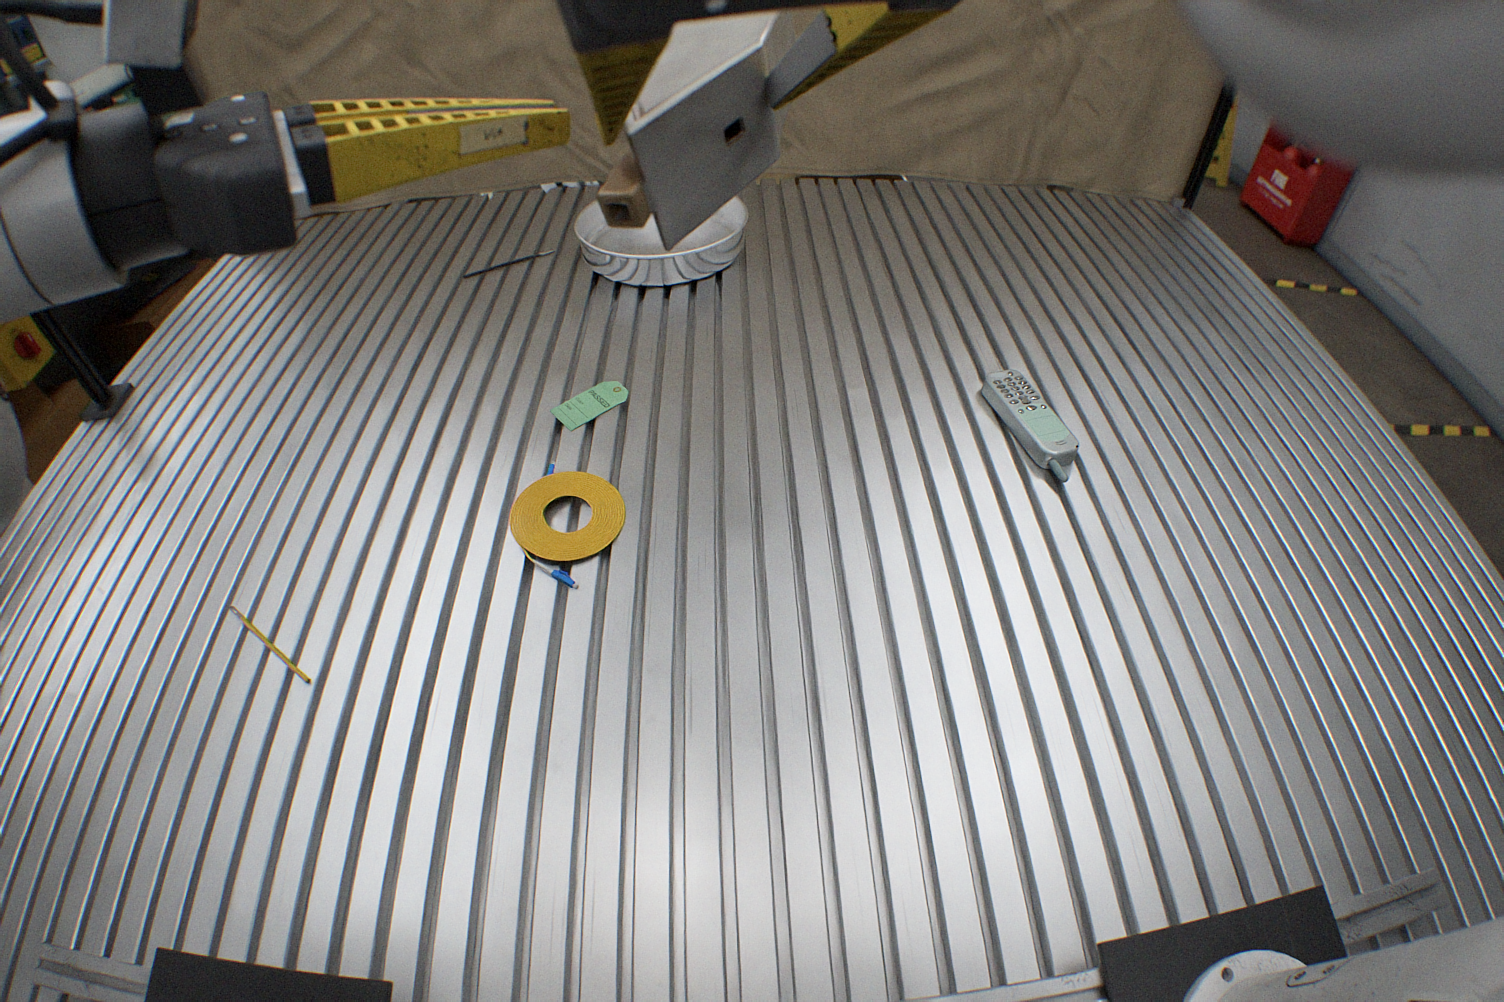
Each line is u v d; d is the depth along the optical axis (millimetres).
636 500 606
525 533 564
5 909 331
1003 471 642
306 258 916
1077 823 430
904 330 786
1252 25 56
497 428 673
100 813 388
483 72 888
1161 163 1066
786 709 483
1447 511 634
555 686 489
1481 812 412
